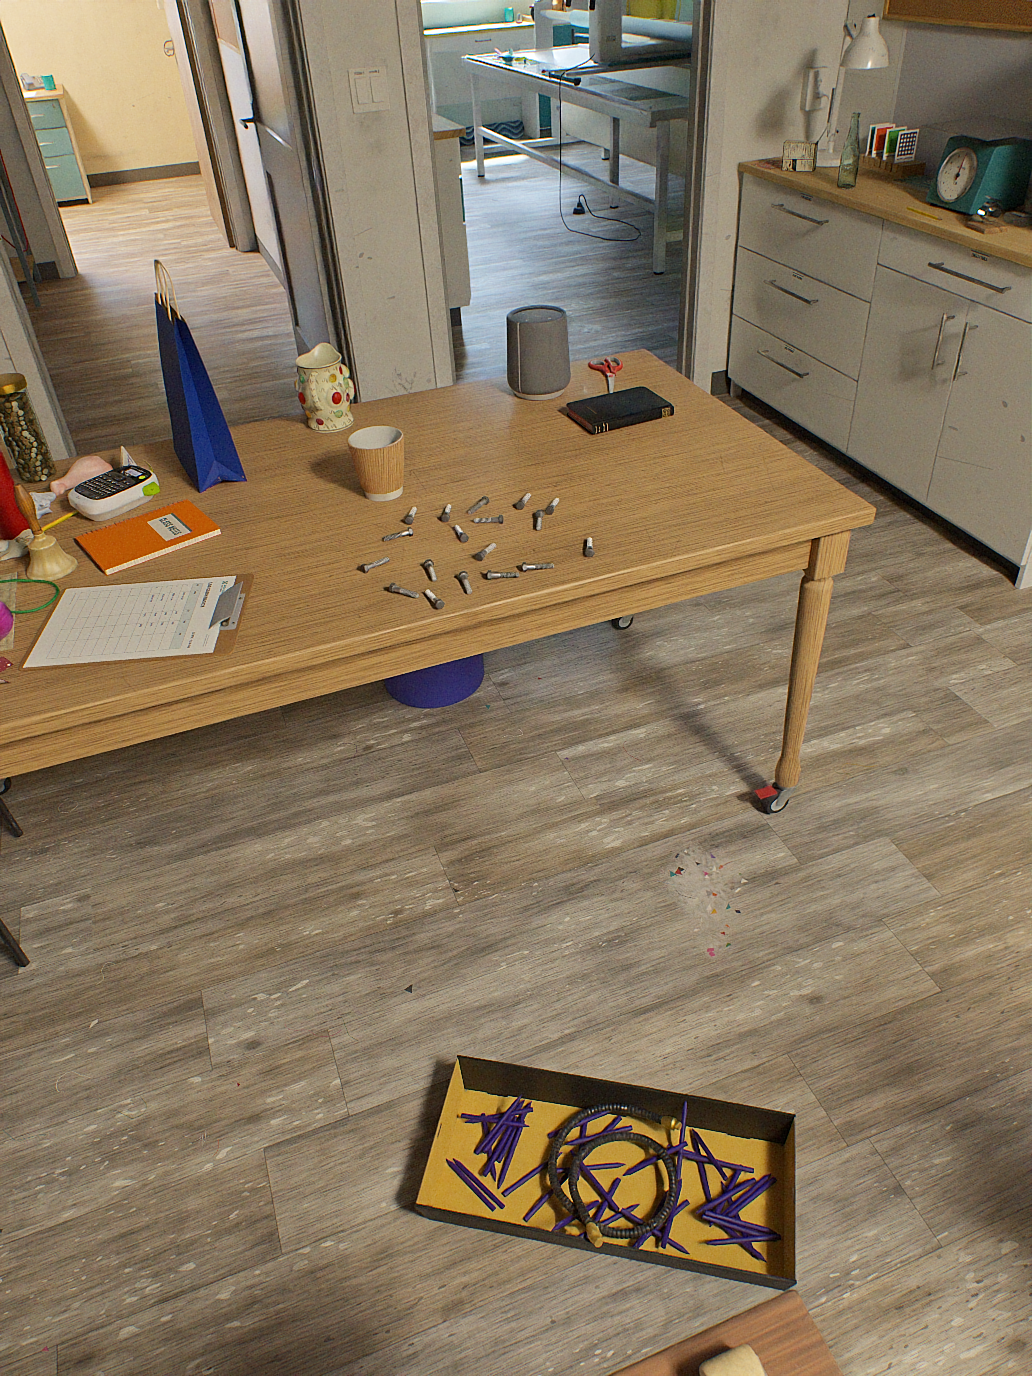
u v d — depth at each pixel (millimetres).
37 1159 1664
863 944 1915
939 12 3011
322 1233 1545
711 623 2789
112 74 7758
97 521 1829
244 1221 1566
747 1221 1525
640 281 5341
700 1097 1608
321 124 3010
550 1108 1685
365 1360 1406
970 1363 1365
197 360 1783
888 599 2837
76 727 1461
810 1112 1657
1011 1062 1709
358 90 2997
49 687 1429
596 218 6466
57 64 7604
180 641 1496
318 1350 1419
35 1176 1641
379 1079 1746
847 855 2094
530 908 2027
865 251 3053
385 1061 1773
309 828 2239
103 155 8034
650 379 2231
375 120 3066
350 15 2890
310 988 1902
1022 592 2829
